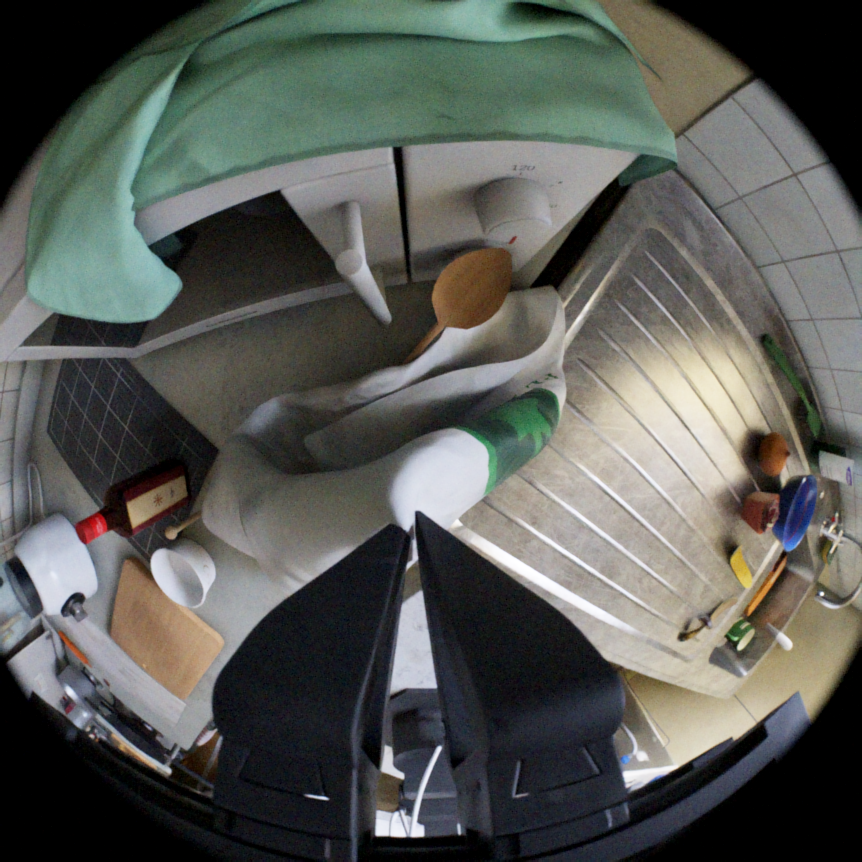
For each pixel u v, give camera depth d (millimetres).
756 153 149
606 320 349
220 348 334
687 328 351
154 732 499
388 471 104
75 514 359
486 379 276
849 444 285
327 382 344
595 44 65
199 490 354
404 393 264
